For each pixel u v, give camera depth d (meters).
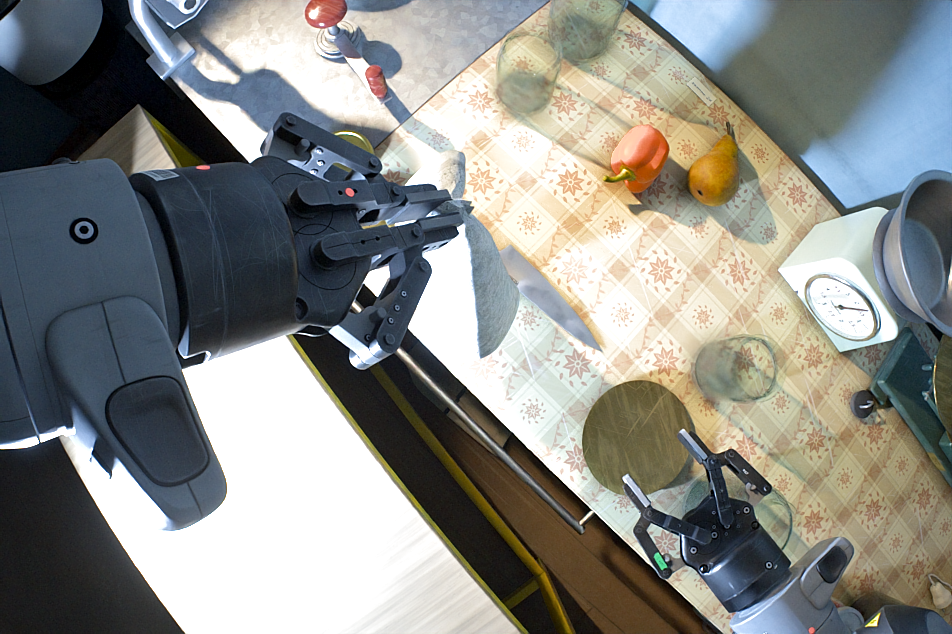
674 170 0.722
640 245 0.706
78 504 1.427
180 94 0.797
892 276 0.491
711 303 0.696
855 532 0.651
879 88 0.522
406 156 0.721
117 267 0.127
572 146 0.725
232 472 0.640
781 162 0.726
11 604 1.367
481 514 1.444
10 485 1.428
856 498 0.658
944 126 0.473
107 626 1.372
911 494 0.657
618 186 0.717
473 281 0.380
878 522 0.652
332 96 0.733
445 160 0.318
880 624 0.254
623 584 1.415
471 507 1.446
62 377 0.113
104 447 0.122
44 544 1.404
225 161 1.478
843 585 0.640
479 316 0.441
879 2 0.437
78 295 0.119
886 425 0.673
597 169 0.720
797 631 0.337
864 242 0.562
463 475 1.329
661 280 0.700
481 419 1.445
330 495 0.637
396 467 1.460
